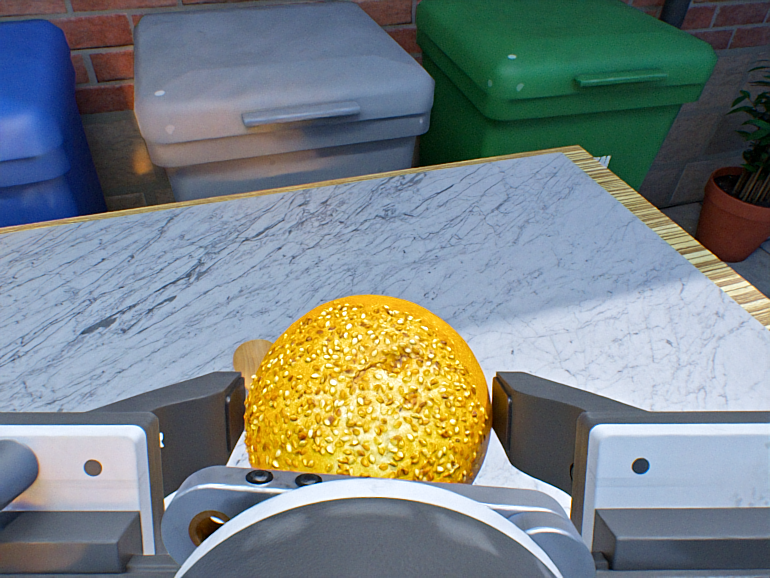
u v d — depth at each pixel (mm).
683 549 83
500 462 458
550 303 605
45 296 592
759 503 90
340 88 854
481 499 72
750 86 1936
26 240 664
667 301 613
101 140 1355
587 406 130
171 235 679
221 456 144
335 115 840
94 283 609
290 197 750
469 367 159
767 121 1760
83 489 88
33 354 531
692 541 83
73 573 82
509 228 710
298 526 56
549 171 822
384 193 764
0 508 79
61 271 623
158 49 928
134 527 87
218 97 807
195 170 879
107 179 1423
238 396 154
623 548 83
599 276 642
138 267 632
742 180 1861
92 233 678
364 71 879
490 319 584
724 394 517
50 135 779
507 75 942
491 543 57
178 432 133
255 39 956
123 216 706
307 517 58
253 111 821
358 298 168
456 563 51
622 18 1112
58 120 803
